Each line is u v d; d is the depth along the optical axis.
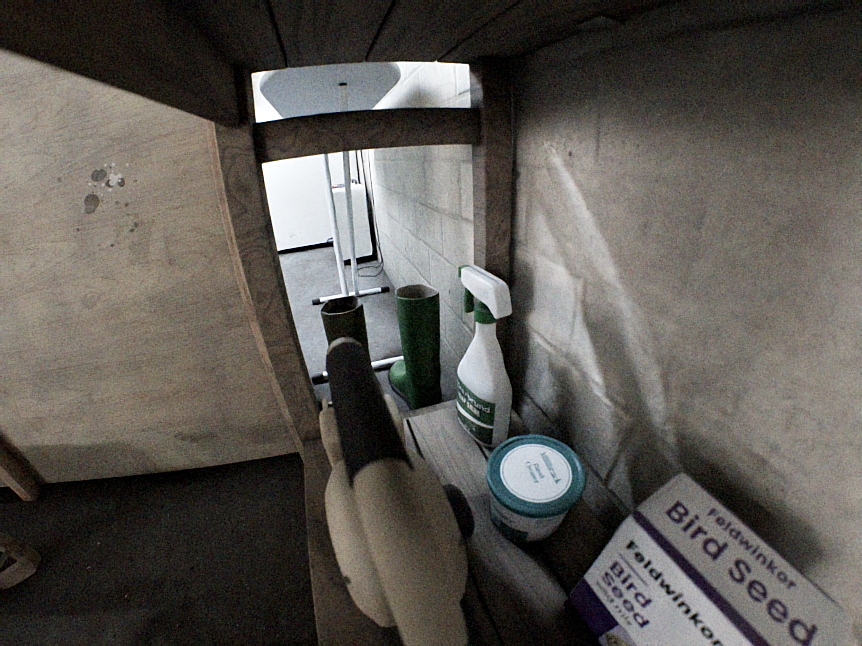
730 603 0.109
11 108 0.272
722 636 0.103
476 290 0.425
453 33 0.282
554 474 0.340
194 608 0.385
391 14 0.228
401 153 1.067
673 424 0.264
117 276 0.451
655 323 0.276
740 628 0.096
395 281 1.620
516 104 0.410
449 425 0.543
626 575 0.179
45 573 0.355
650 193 0.253
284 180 2.210
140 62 0.108
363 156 2.004
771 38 0.117
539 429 0.523
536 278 0.464
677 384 0.257
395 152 1.147
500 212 0.463
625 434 0.330
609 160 0.289
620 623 0.183
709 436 0.224
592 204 0.328
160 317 0.507
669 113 0.210
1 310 0.372
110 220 0.413
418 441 0.514
